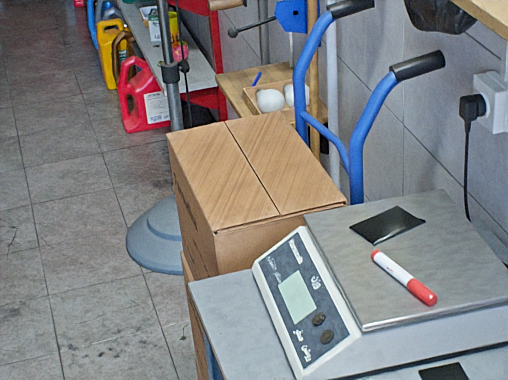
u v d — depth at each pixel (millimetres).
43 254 3216
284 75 2610
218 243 1663
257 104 2387
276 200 1715
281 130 1934
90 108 4125
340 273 1427
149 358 2737
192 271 2038
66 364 2740
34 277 3109
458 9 1489
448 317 1357
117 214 3394
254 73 2634
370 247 1477
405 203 1575
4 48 4761
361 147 1684
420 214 1545
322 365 1345
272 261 1557
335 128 2228
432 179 1880
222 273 1697
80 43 4747
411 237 1492
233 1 2333
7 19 5097
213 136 1935
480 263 1424
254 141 1904
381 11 1952
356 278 1414
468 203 1743
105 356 2758
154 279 3054
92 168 3684
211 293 1570
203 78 3561
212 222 1672
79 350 2788
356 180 1715
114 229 3314
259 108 2382
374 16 1994
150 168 3652
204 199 1737
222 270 1693
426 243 1476
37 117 4088
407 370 1385
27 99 4246
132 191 3520
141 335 2825
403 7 1840
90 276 3092
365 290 1389
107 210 3422
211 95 3634
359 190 1726
